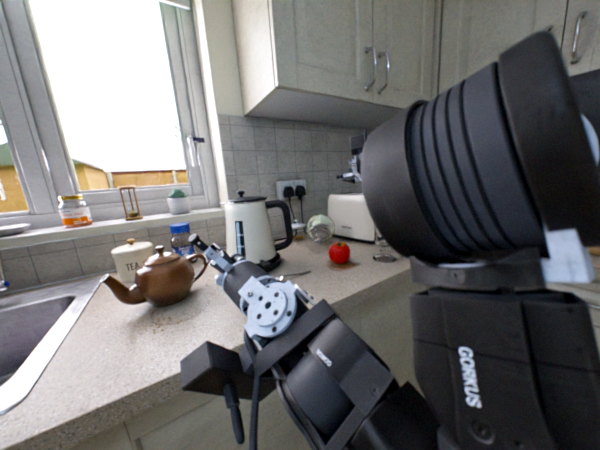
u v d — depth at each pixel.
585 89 0.152
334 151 1.168
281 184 0.993
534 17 0.745
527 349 0.086
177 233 0.723
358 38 0.765
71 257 0.677
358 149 0.643
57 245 0.656
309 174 1.105
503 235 0.101
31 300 0.559
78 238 0.679
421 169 0.108
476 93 0.093
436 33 0.985
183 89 0.923
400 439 0.124
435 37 0.991
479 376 0.093
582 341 0.077
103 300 0.541
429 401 0.110
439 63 1.015
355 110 0.928
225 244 0.931
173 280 0.476
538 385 0.086
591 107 0.150
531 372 0.084
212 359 0.179
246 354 0.218
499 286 0.090
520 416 0.083
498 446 0.086
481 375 0.092
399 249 0.137
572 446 0.076
